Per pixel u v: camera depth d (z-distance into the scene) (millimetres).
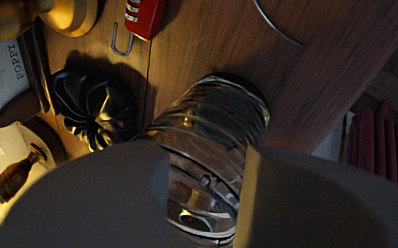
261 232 80
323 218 56
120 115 233
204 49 182
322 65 153
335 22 134
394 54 996
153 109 245
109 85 225
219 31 168
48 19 197
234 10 155
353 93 160
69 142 377
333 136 1153
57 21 195
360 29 130
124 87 233
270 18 149
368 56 140
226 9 156
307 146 203
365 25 127
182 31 179
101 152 74
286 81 171
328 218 54
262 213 79
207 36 174
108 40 213
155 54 202
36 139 369
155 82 222
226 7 155
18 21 154
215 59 183
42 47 254
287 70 166
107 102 237
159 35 189
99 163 60
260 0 144
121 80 238
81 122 277
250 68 176
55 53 255
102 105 239
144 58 209
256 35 159
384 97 1137
